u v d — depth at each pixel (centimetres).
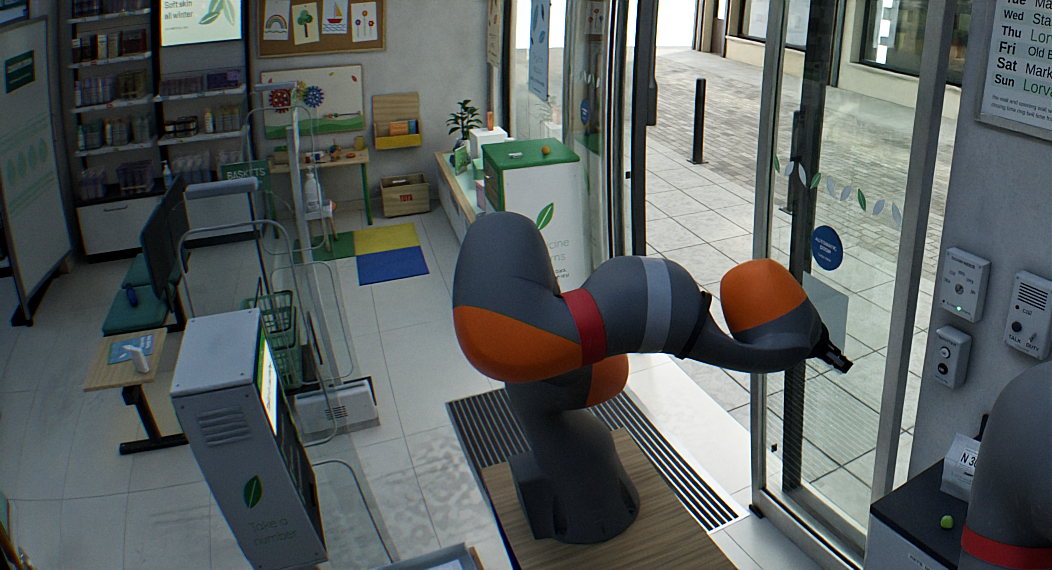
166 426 134.7
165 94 237.0
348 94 374.3
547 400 97.1
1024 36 136.5
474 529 175.1
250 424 63.0
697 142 657.3
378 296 297.0
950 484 130.7
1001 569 41.8
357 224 373.1
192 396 54.0
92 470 81.8
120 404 122.9
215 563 99.8
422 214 416.9
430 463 197.1
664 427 261.2
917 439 171.4
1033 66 135.8
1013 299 141.7
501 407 244.0
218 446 57.3
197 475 126.3
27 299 98.6
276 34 317.4
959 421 160.5
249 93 304.4
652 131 765.0
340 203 383.5
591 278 77.6
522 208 270.8
